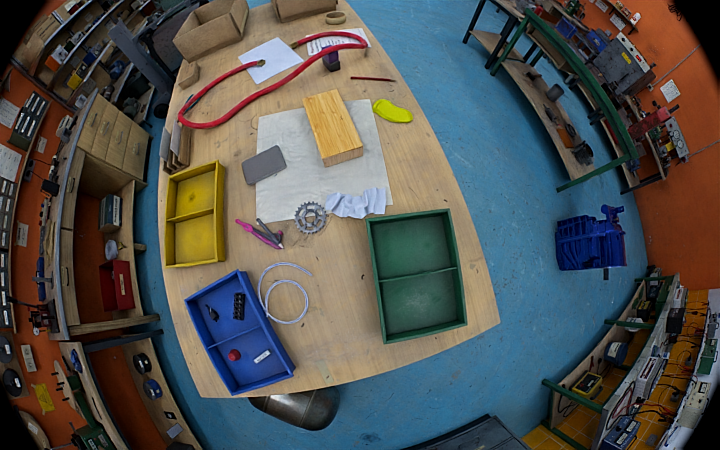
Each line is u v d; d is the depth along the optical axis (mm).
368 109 513
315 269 445
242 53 567
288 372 369
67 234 489
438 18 1790
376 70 543
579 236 1052
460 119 1476
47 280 305
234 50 573
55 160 426
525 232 1331
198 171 457
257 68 546
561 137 1245
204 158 488
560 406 915
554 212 1366
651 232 1215
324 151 440
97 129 711
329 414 837
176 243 443
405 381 1156
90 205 954
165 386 921
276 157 473
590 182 1441
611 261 787
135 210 1312
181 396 1058
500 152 1437
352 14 613
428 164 490
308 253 451
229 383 366
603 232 867
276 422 1076
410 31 1693
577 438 600
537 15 752
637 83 657
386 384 1152
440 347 419
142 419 755
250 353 405
